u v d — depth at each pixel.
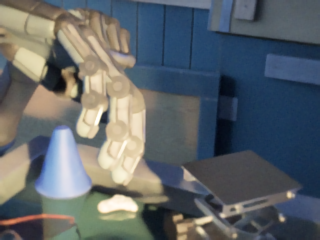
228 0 1.661
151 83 1.791
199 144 1.806
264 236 0.659
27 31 0.404
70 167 0.732
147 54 1.856
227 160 0.638
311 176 1.733
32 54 0.457
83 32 0.413
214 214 0.602
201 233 0.636
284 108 1.702
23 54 0.457
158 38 1.821
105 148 0.386
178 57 1.812
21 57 0.457
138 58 1.875
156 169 0.819
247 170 0.615
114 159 0.387
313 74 1.603
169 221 0.583
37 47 0.444
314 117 1.672
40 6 0.398
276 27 1.614
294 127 1.707
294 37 1.596
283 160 1.756
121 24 1.863
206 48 1.762
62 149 0.727
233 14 1.661
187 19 1.759
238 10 1.636
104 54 0.412
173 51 1.813
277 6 1.608
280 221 0.606
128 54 0.643
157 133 1.855
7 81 0.832
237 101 1.757
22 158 0.839
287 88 1.679
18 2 0.401
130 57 0.644
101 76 0.382
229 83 1.753
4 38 0.444
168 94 1.796
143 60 1.870
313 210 0.723
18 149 0.868
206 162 0.631
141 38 1.847
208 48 1.759
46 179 0.735
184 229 0.570
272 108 1.718
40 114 1.978
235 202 0.548
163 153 1.872
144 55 1.862
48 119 1.974
